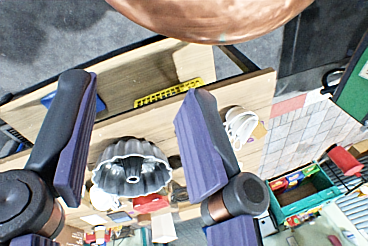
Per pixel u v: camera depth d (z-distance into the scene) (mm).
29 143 1401
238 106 571
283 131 2180
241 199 51
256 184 56
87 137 61
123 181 667
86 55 1074
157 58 1001
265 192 56
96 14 925
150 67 1031
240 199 51
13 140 1349
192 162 71
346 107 1135
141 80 1077
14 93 1113
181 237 5038
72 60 1072
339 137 2767
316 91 1779
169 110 529
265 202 53
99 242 993
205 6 176
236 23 197
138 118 525
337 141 2862
